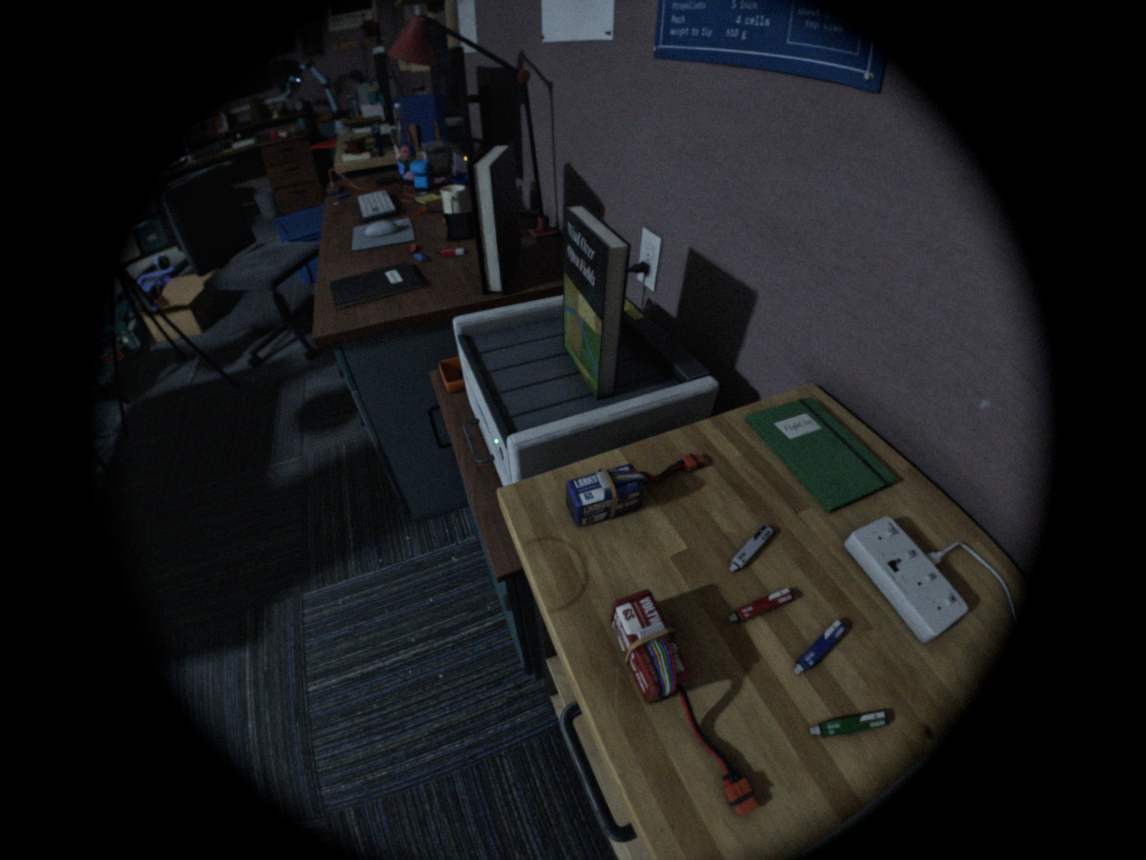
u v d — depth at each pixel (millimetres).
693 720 277
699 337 811
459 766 913
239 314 2425
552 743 957
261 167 3731
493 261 950
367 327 901
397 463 1195
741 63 523
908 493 436
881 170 415
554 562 379
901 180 398
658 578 370
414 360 1012
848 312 511
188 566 1237
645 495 434
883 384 493
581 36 852
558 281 1053
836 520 413
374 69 3622
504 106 1424
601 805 318
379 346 951
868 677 304
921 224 395
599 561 381
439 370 981
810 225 523
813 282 547
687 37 593
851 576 368
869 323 488
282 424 1729
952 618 313
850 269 491
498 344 762
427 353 1015
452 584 1249
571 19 863
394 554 1314
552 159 1190
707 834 236
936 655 310
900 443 490
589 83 892
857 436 500
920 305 424
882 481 436
